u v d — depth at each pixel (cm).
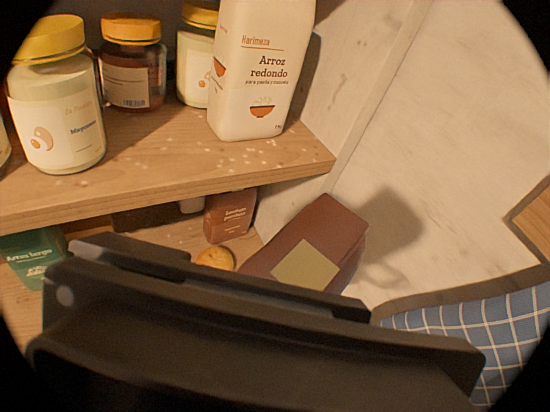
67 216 21.2
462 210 26.7
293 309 6.5
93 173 23.1
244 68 25.1
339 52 31.7
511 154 21.7
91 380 5.2
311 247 12.3
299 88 39.8
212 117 30.7
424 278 32.1
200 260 51.7
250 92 27.5
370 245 39.1
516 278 22.7
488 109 22.6
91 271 5.2
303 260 11.9
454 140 26.1
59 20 16.3
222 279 6.9
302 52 27.2
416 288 33.4
